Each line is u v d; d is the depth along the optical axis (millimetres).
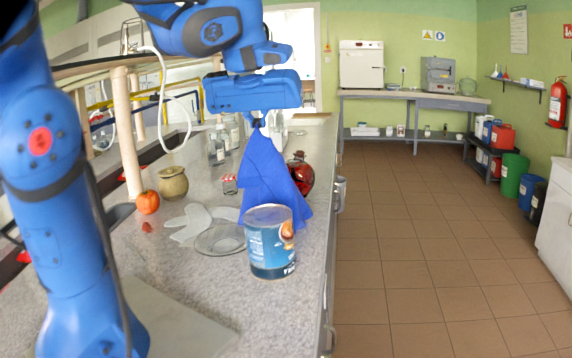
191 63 1658
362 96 4129
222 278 626
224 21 453
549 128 2702
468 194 3257
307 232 778
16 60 198
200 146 1559
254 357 458
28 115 185
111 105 1311
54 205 262
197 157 1382
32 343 417
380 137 4391
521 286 1938
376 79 4054
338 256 2322
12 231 823
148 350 434
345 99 4789
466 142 4055
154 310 517
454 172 3847
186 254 700
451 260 2240
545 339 1515
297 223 743
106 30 3476
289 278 626
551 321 1627
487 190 3361
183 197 987
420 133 4667
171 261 676
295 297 578
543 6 2274
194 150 1497
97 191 301
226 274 637
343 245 2446
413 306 1851
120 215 964
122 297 278
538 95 2813
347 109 4860
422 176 3705
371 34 4299
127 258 684
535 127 2978
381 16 4154
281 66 7287
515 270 2095
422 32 4227
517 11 2797
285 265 613
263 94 623
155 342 453
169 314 511
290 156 1317
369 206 3016
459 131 4910
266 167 697
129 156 943
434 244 2430
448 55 4361
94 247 346
